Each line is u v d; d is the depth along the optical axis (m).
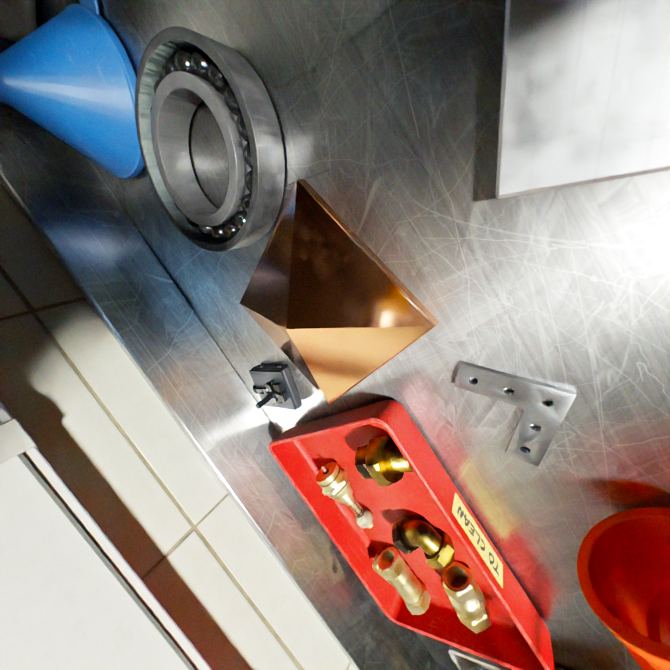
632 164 0.102
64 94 0.215
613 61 0.095
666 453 0.146
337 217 0.165
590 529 0.186
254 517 0.298
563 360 0.153
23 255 0.261
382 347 0.176
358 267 0.162
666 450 0.145
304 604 0.316
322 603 0.313
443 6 0.121
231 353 0.331
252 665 0.266
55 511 0.197
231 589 0.276
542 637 0.226
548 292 0.143
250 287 0.222
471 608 0.243
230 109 0.176
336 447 0.292
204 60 0.171
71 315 0.268
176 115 0.206
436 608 0.308
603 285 0.131
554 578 0.219
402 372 0.213
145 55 0.183
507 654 0.246
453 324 0.176
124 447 0.260
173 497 0.272
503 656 0.247
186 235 0.240
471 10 0.117
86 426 0.248
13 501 0.187
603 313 0.135
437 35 0.125
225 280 0.279
